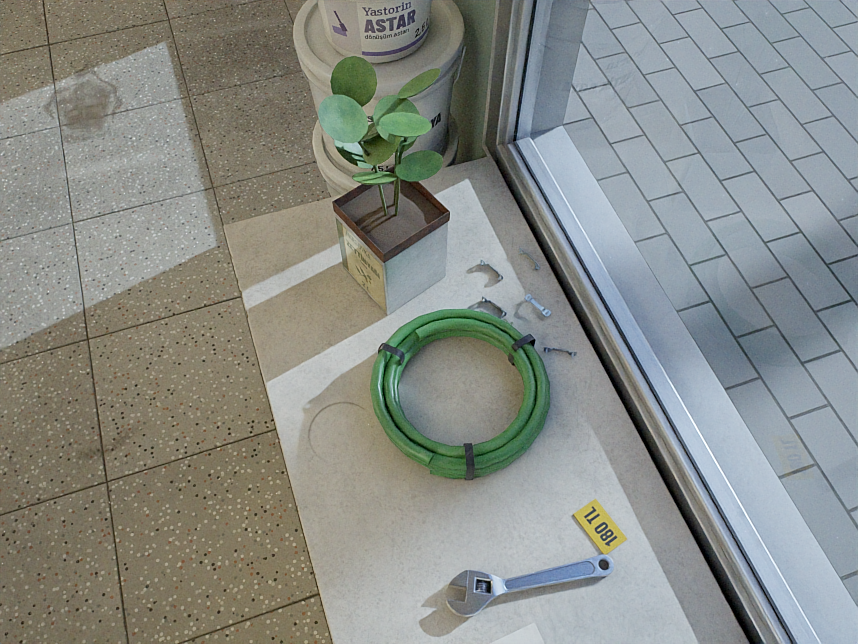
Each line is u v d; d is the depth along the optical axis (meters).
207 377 1.542
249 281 1.087
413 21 1.023
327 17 1.028
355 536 0.897
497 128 1.183
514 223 1.145
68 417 1.494
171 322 1.610
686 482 0.916
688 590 0.867
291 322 1.052
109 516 1.392
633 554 0.888
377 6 0.975
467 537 0.897
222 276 1.672
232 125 1.913
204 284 1.660
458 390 0.998
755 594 0.836
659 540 0.897
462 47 1.218
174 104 1.952
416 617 0.850
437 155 0.866
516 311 1.063
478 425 0.972
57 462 1.446
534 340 0.995
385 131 0.829
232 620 1.298
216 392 1.524
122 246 1.714
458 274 1.095
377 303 1.062
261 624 1.296
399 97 0.834
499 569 0.878
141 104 1.951
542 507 0.917
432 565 0.880
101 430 1.480
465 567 0.879
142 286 1.657
